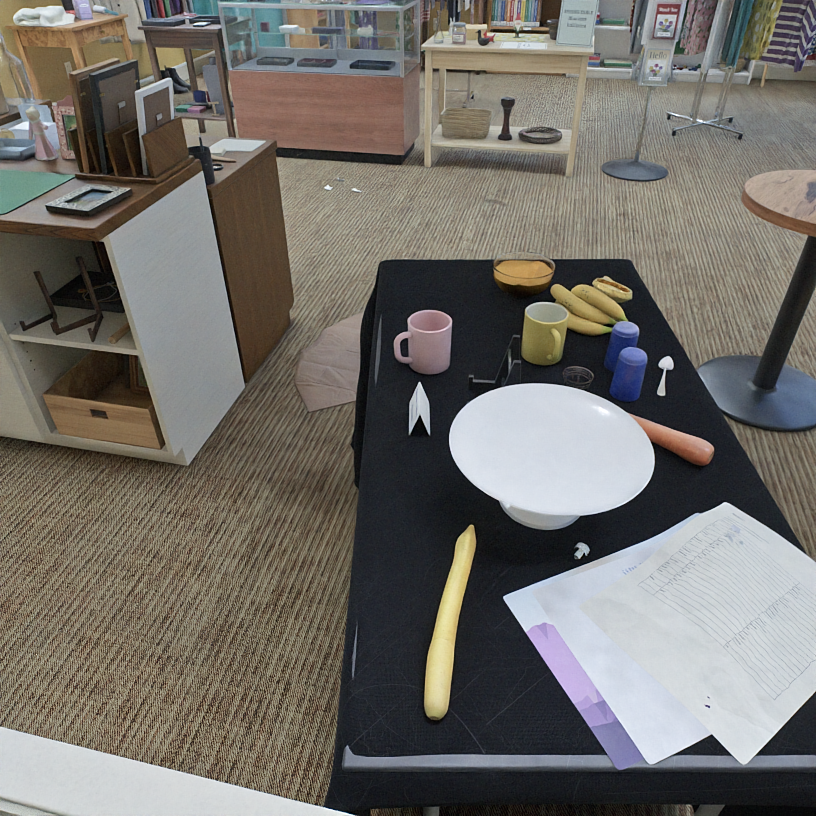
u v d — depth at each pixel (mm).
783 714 721
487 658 780
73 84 1688
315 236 3604
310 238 3583
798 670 759
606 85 6472
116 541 1894
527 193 4112
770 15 4184
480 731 710
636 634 799
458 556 852
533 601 842
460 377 1238
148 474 2114
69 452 2201
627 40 6718
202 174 2000
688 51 4504
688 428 1113
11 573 1805
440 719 720
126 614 1699
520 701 736
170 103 1837
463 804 692
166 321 1913
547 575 875
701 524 914
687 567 858
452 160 4640
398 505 975
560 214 3835
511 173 4413
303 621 1680
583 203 3971
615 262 1613
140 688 1539
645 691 743
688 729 708
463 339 1345
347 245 3508
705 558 863
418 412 1085
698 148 4829
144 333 1815
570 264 1610
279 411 2371
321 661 1591
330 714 1488
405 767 684
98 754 666
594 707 729
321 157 4659
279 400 2423
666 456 1060
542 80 6667
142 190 1764
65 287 2079
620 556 899
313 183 4280
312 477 2099
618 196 4061
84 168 1826
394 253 3425
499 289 1517
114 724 1472
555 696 741
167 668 1579
